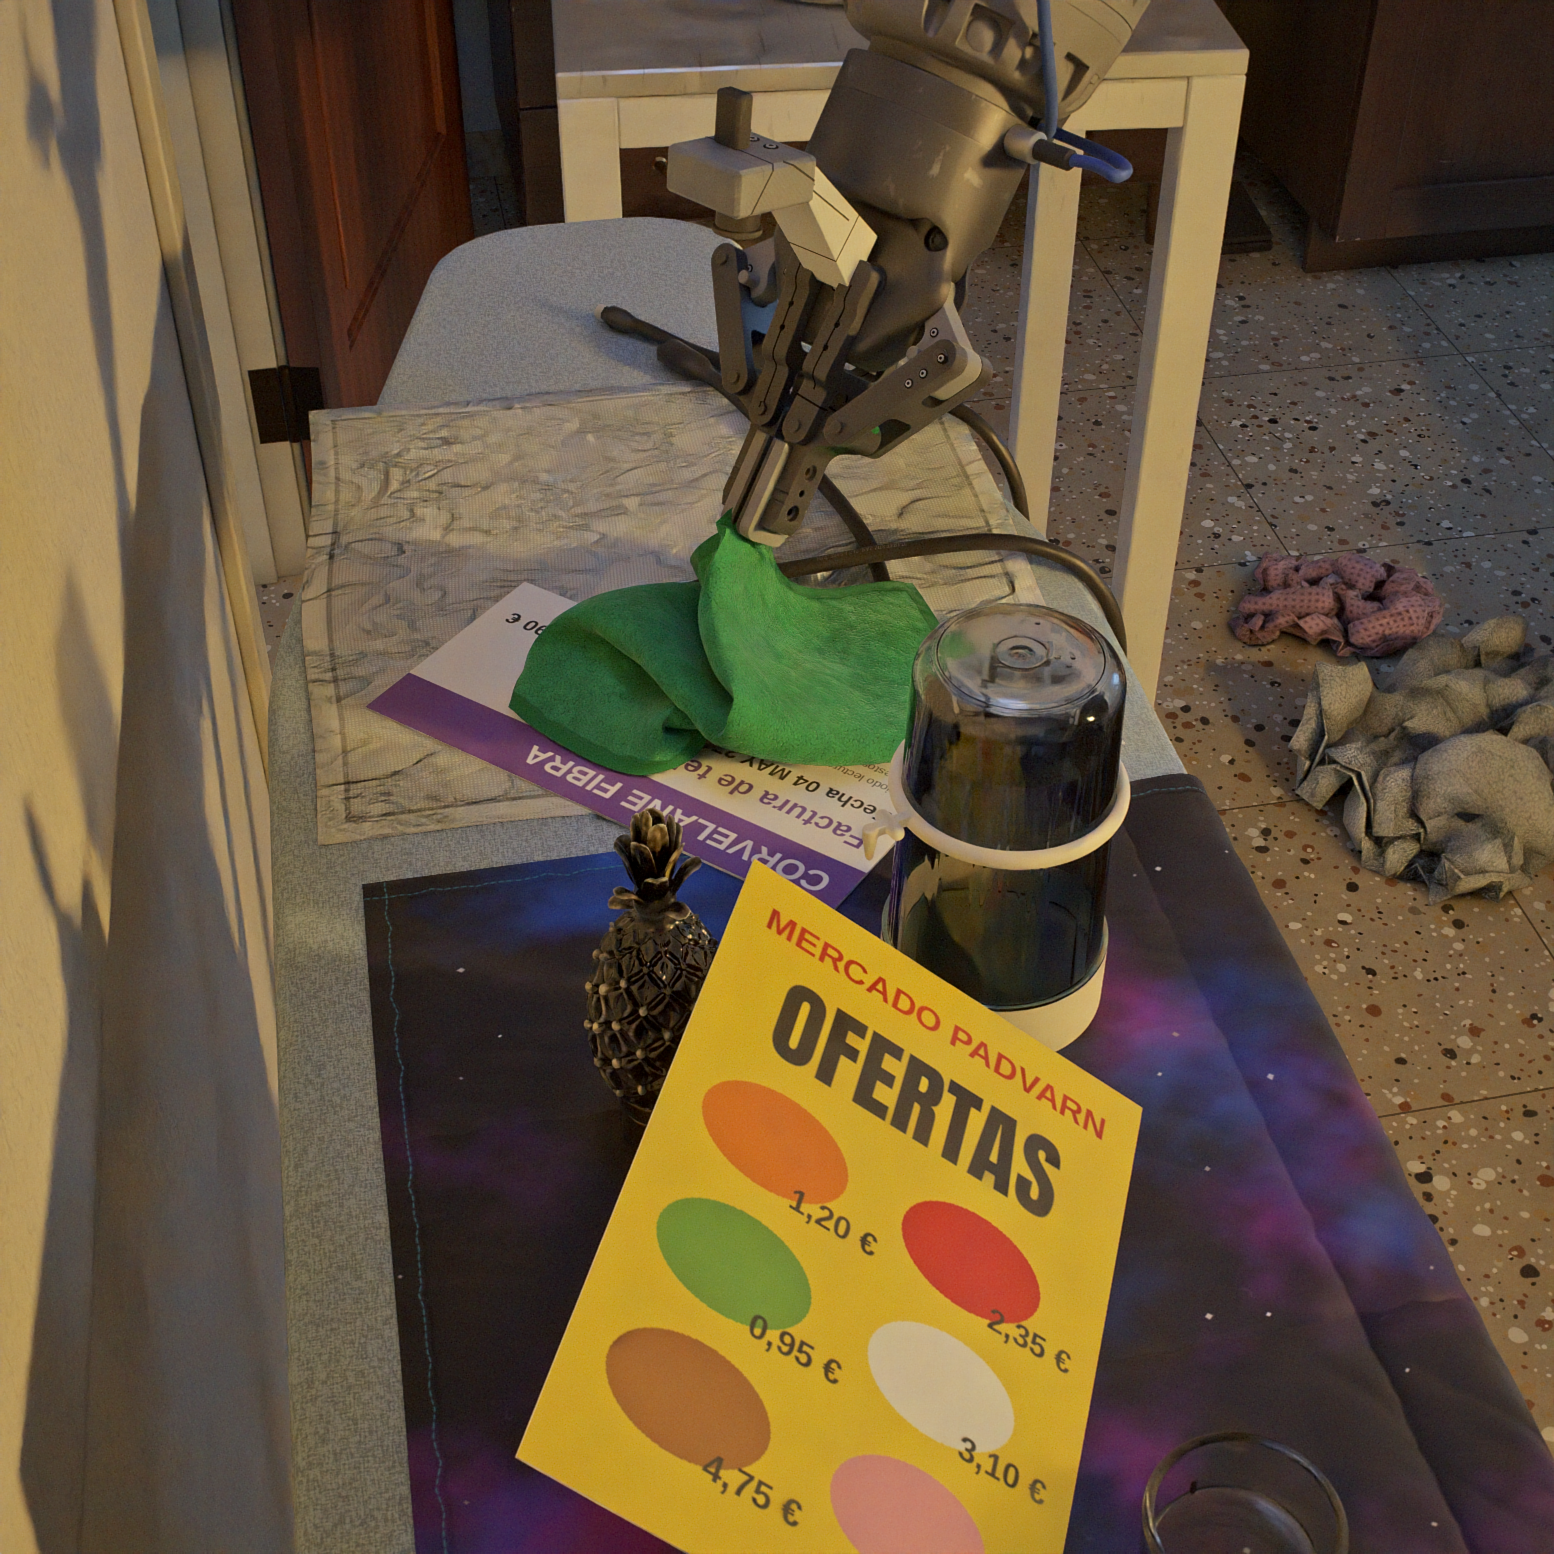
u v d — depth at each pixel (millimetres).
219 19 1983
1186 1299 617
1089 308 2876
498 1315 612
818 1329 556
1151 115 1288
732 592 781
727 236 709
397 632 859
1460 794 1972
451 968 717
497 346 1035
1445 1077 1841
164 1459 726
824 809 776
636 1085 625
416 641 854
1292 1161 655
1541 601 2373
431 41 2684
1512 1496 567
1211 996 708
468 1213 640
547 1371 598
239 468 2285
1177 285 1364
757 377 788
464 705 821
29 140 795
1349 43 2726
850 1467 536
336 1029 697
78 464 823
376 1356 602
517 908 739
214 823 1133
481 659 843
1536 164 2844
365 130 2375
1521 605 2367
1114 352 2787
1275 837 2075
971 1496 550
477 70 3081
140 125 1162
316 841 766
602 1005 612
